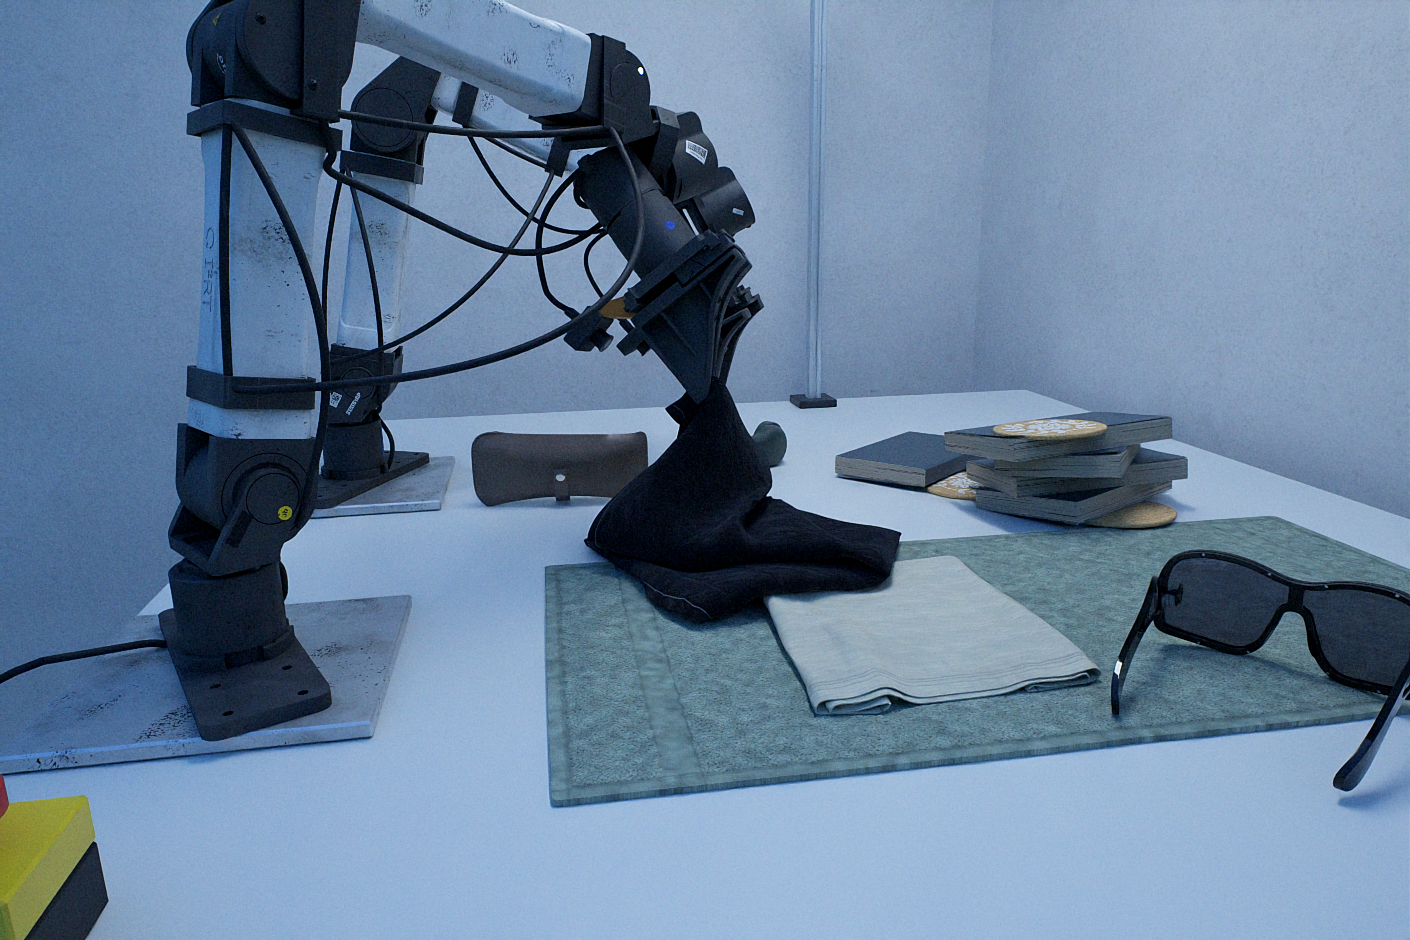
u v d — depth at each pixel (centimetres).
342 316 97.7
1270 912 39.9
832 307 176.0
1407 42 95.1
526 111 72.4
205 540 61.2
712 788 48.9
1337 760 50.8
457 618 70.7
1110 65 139.3
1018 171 164.9
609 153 74.9
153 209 147.6
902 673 59.0
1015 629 64.1
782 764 50.4
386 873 43.1
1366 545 83.2
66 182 144.2
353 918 40.3
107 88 142.4
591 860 43.7
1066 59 149.4
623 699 57.5
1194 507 94.5
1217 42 119.2
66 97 141.5
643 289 74.1
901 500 98.3
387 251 96.9
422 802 48.3
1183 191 126.7
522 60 66.5
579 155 97.1
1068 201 151.5
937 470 102.3
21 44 138.7
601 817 46.9
